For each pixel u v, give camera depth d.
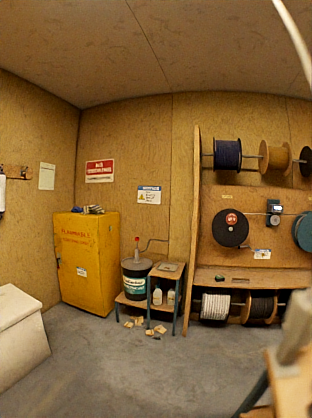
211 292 1.457
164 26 0.765
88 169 2.011
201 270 1.636
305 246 1.251
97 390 0.770
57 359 0.971
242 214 1.410
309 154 1.120
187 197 1.717
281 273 1.421
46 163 1.616
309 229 1.234
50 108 1.527
